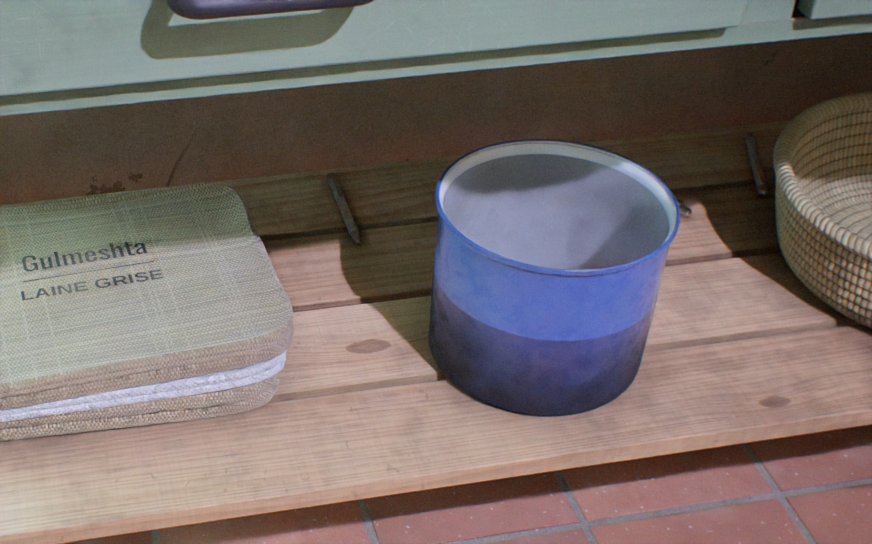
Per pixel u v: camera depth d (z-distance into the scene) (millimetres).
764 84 1608
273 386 1175
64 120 1448
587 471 1415
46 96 797
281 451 1128
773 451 1439
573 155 1209
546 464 1129
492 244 1272
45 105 801
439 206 1123
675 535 1343
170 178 1522
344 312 1281
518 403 1152
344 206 1409
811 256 1254
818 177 1406
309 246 1369
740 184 1471
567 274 1052
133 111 1458
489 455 1124
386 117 1530
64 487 1094
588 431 1147
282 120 1504
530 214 1257
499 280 1083
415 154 1571
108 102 808
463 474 1116
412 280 1322
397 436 1143
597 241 1247
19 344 1139
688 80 1582
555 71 1537
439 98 1528
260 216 1413
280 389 1191
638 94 1581
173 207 1307
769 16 865
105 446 1133
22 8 745
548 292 1070
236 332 1147
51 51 765
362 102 1510
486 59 842
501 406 1162
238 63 793
